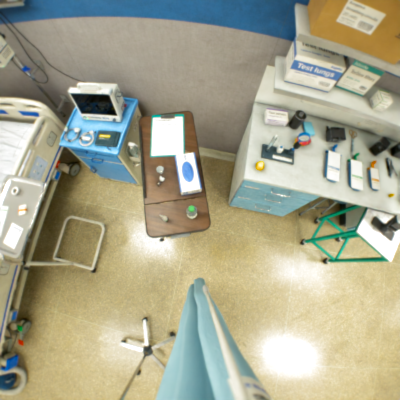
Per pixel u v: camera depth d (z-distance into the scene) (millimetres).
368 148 1395
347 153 1373
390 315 1911
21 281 1683
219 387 215
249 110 1560
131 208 2134
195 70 1296
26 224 1114
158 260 2007
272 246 2078
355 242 2114
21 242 1065
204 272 1992
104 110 1426
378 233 1295
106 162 1701
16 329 1638
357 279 2009
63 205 2117
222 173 2269
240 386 149
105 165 1771
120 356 1760
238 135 1901
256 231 2113
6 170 1475
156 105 1709
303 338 1850
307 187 1291
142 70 1364
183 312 855
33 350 1718
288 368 1773
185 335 526
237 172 1781
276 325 1879
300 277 2004
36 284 1891
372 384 1721
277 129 1398
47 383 1643
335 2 569
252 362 1785
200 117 1761
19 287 1668
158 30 1057
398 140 1414
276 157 1323
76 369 1702
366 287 1988
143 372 1731
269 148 1326
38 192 1169
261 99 1418
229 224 2124
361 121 1361
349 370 1765
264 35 980
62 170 1998
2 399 1557
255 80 1280
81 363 1721
